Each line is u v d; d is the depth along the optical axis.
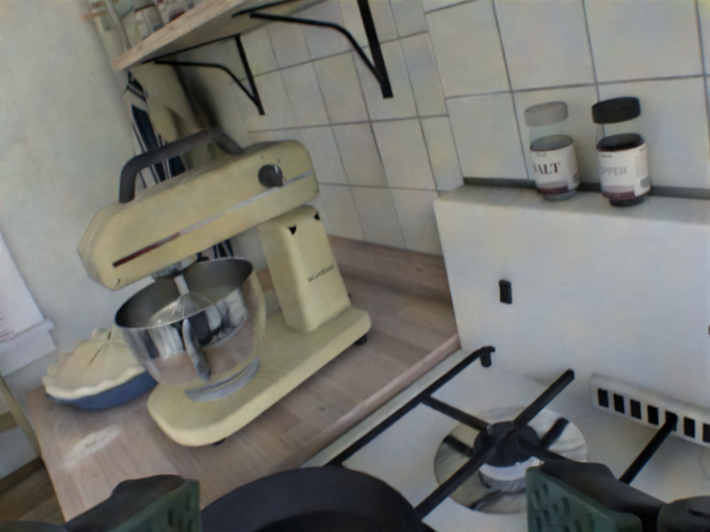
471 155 0.750
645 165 0.526
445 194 0.752
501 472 0.583
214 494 0.643
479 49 0.663
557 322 0.653
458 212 0.715
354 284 1.083
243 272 0.845
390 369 0.785
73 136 1.798
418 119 0.800
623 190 0.531
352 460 0.680
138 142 1.620
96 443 0.810
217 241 0.740
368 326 0.879
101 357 0.913
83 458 0.781
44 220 1.780
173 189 0.703
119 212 0.666
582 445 0.592
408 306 0.941
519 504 0.547
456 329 0.833
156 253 0.685
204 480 0.671
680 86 0.500
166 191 0.700
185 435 0.721
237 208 0.747
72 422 0.886
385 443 0.693
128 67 1.013
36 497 1.471
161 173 1.660
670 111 0.518
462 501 0.571
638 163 0.520
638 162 0.520
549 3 0.566
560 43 0.577
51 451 0.820
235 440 0.730
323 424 0.713
